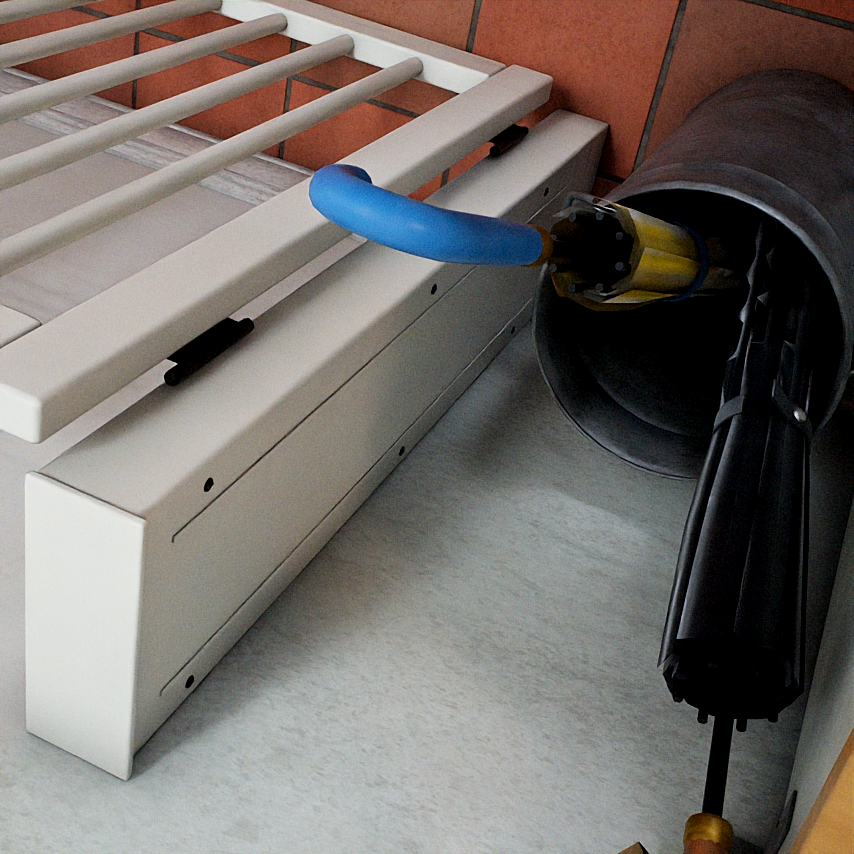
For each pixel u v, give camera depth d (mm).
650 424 916
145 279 655
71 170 1278
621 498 939
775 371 796
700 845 570
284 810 633
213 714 680
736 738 739
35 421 546
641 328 1020
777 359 804
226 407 635
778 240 906
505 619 794
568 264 776
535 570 843
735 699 638
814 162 879
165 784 633
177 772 641
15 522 787
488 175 1003
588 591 834
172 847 602
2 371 554
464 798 661
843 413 1128
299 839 619
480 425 993
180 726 668
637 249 732
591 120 1193
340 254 1223
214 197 1286
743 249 968
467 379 1022
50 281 1067
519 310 1112
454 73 1122
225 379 659
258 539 697
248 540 682
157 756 648
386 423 850
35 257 685
